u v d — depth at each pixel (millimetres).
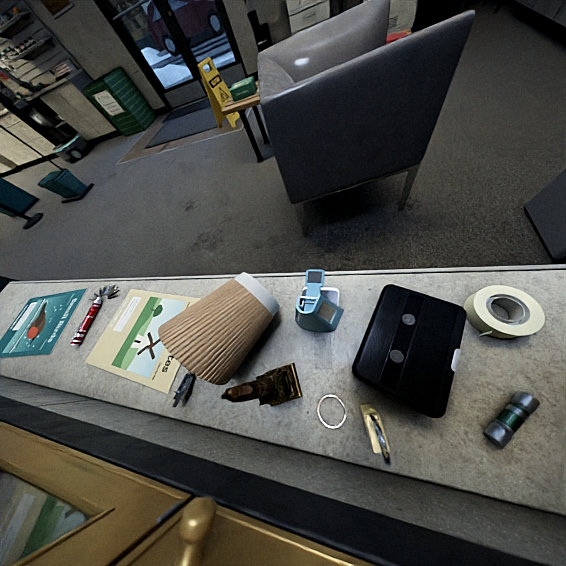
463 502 136
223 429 213
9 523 132
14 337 396
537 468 144
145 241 1718
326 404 199
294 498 119
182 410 235
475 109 1374
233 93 1455
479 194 1044
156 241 1670
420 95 635
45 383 316
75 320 372
